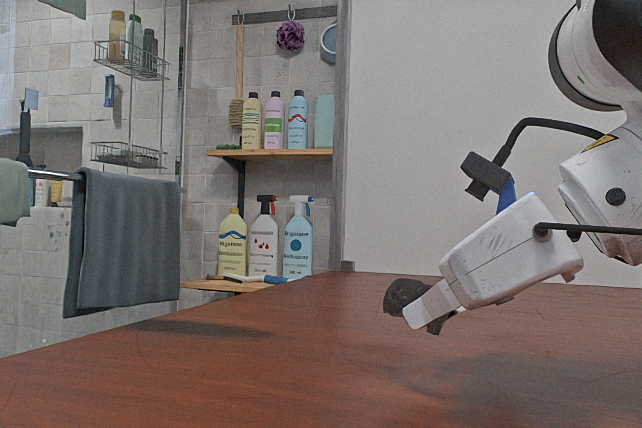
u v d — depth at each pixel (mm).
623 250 366
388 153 1305
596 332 628
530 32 1213
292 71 1858
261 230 1758
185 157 1979
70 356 448
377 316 689
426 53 1282
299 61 1851
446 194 1262
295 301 796
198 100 1967
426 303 377
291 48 1822
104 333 539
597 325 675
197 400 350
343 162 1308
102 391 362
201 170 1958
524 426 322
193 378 398
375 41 1320
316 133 1693
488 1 1242
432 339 561
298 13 1849
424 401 362
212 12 1956
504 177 397
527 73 1213
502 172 398
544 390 396
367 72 1324
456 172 1256
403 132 1295
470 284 318
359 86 1330
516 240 314
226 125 1931
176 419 316
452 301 361
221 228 1811
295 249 1728
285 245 1743
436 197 1269
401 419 328
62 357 444
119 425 304
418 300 381
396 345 527
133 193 1577
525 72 1215
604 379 430
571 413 348
